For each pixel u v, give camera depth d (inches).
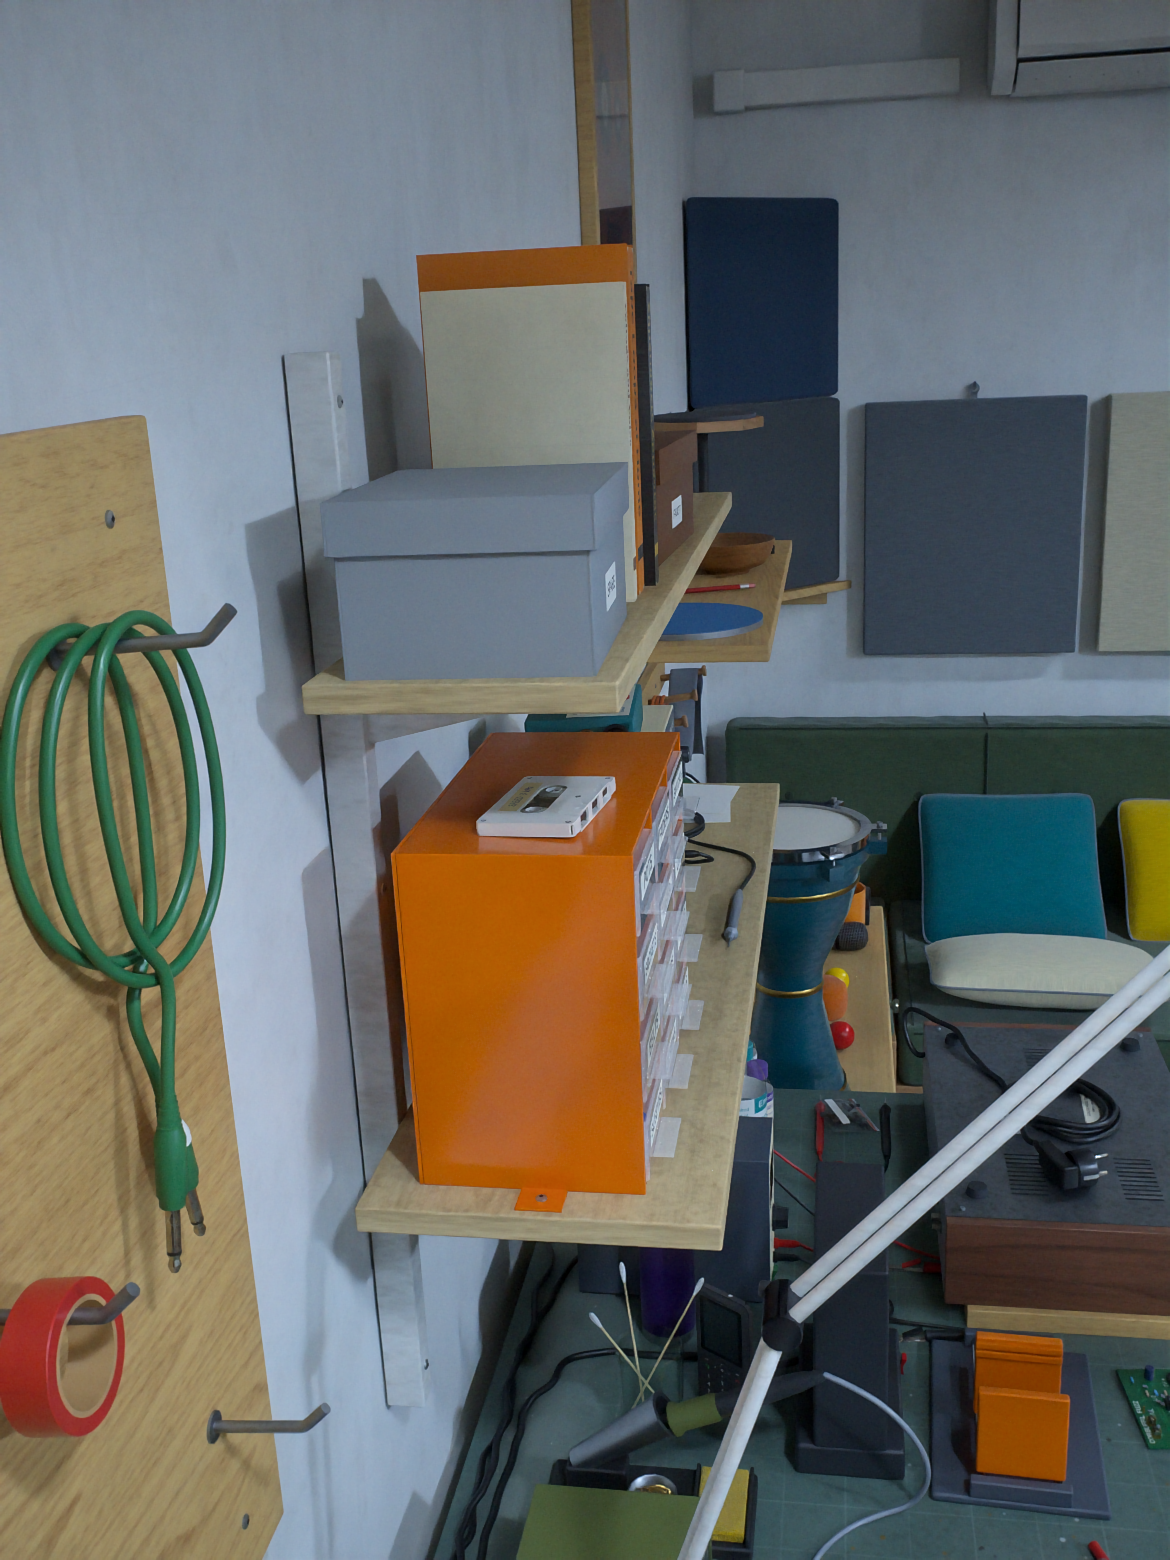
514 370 40.98
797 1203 65.57
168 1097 25.22
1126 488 138.91
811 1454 50.00
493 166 58.72
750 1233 58.07
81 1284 21.73
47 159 25.76
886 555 144.09
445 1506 52.13
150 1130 27.06
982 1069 67.12
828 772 147.63
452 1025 37.51
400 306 46.40
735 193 138.87
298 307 37.68
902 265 138.42
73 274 26.64
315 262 38.89
